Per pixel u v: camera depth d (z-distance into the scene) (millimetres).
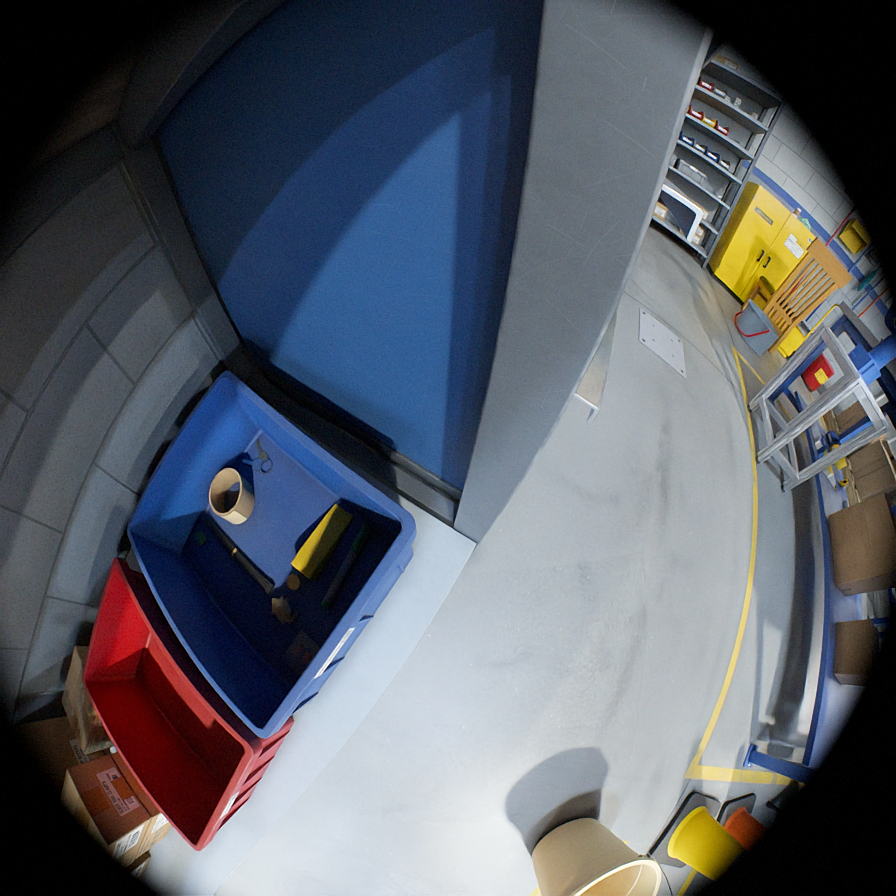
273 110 105
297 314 363
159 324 407
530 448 215
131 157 111
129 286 286
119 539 444
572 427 810
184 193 222
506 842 309
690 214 82
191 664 268
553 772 418
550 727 486
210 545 466
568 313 117
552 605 624
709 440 794
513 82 61
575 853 191
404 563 431
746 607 508
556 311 121
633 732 430
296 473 527
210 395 407
